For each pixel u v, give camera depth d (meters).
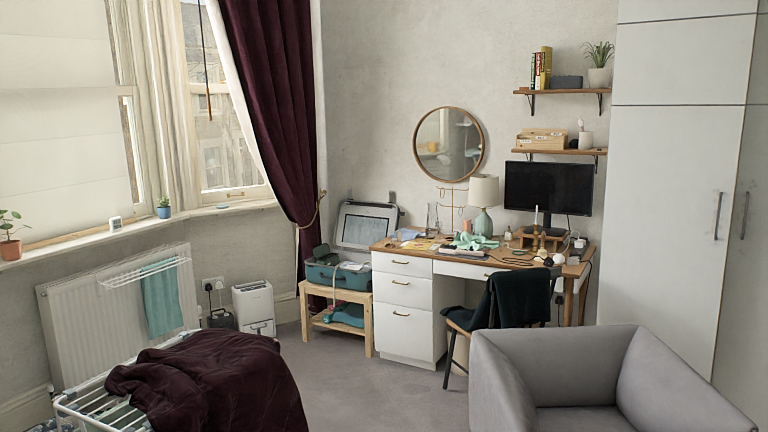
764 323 2.316
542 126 3.163
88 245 2.890
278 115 3.363
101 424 1.530
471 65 3.286
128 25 3.187
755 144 2.194
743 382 2.405
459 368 3.208
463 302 3.601
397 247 3.216
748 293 2.321
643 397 1.877
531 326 2.738
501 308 2.468
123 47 3.212
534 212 3.296
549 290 2.588
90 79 2.960
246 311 3.628
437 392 3.063
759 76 2.140
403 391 3.083
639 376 1.936
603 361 2.070
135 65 3.221
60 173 2.861
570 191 3.013
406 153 3.627
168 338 3.377
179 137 3.433
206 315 3.738
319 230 3.922
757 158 2.201
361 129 3.754
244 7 3.140
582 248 2.992
